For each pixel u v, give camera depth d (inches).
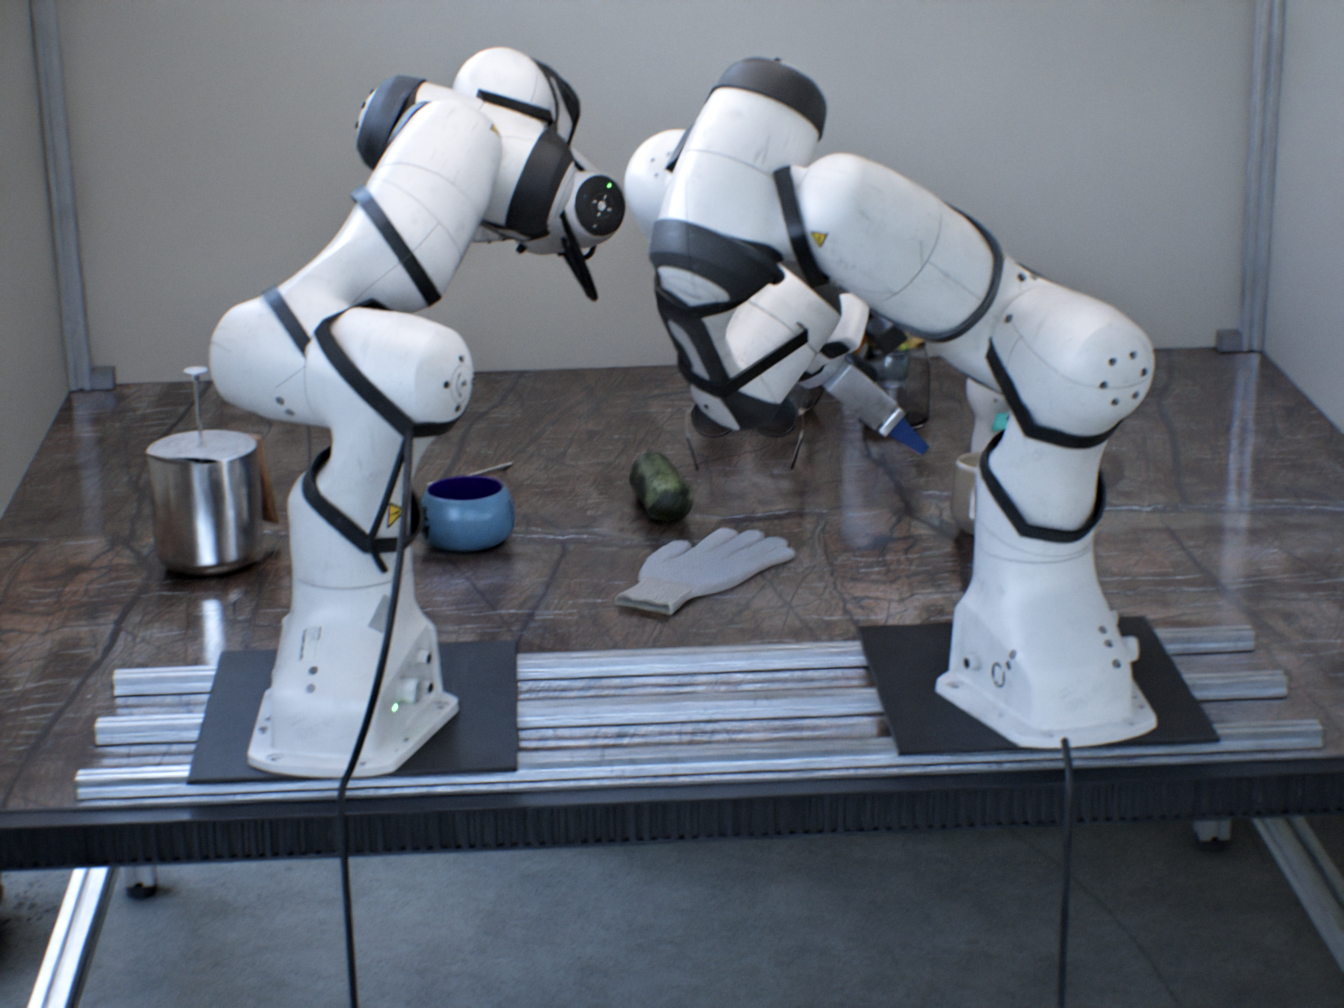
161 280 136.19
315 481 90.70
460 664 98.77
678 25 133.23
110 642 104.13
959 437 126.95
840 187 84.78
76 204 134.27
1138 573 109.32
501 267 137.04
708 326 95.97
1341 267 125.85
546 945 140.29
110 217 134.89
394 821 89.80
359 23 132.23
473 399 134.25
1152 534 113.71
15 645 104.01
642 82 134.12
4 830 88.99
